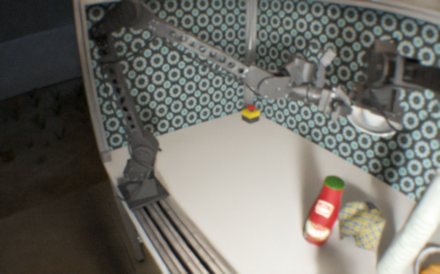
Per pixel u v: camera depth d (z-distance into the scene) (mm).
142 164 718
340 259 605
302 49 1032
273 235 700
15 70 4232
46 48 4479
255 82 634
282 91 630
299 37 1022
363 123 604
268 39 1176
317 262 606
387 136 816
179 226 698
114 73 611
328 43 914
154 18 547
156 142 771
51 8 8314
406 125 737
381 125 587
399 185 812
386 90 430
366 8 722
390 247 517
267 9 1111
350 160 992
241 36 1233
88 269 1362
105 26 527
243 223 745
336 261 601
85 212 1795
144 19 547
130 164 724
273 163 1011
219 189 882
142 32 954
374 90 425
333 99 624
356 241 635
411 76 305
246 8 1169
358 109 650
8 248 1389
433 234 614
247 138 1186
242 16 1183
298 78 613
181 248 638
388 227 678
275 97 639
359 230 627
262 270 600
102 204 1882
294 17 1004
